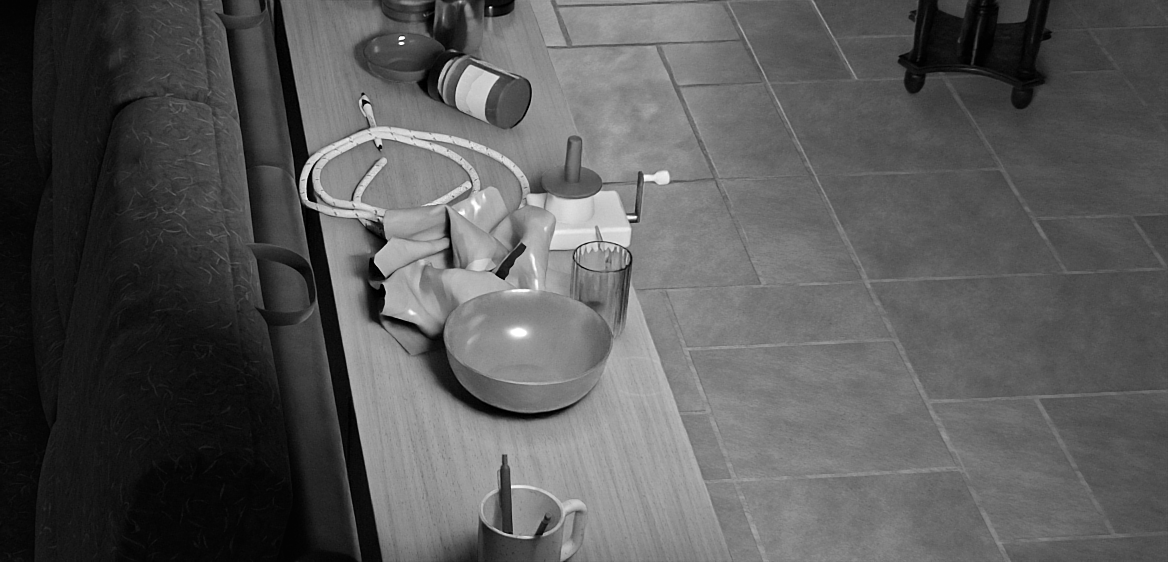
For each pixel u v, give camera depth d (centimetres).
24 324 319.8
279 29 355.7
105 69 276.2
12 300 324.3
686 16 481.9
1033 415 376.1
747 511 355.4
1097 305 401.3
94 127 275.4
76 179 282.4
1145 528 354.3
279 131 283.3
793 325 394.6
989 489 360.8
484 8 345.0
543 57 336.4
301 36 339.8
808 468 363.9
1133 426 374.4
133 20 281.4
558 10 483.1
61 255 287.6
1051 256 413.1
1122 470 365.3
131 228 246.3
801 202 425.6
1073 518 355.7
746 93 457.0
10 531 285.2
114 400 225.3
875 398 378.7
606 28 477.1
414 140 315.4
